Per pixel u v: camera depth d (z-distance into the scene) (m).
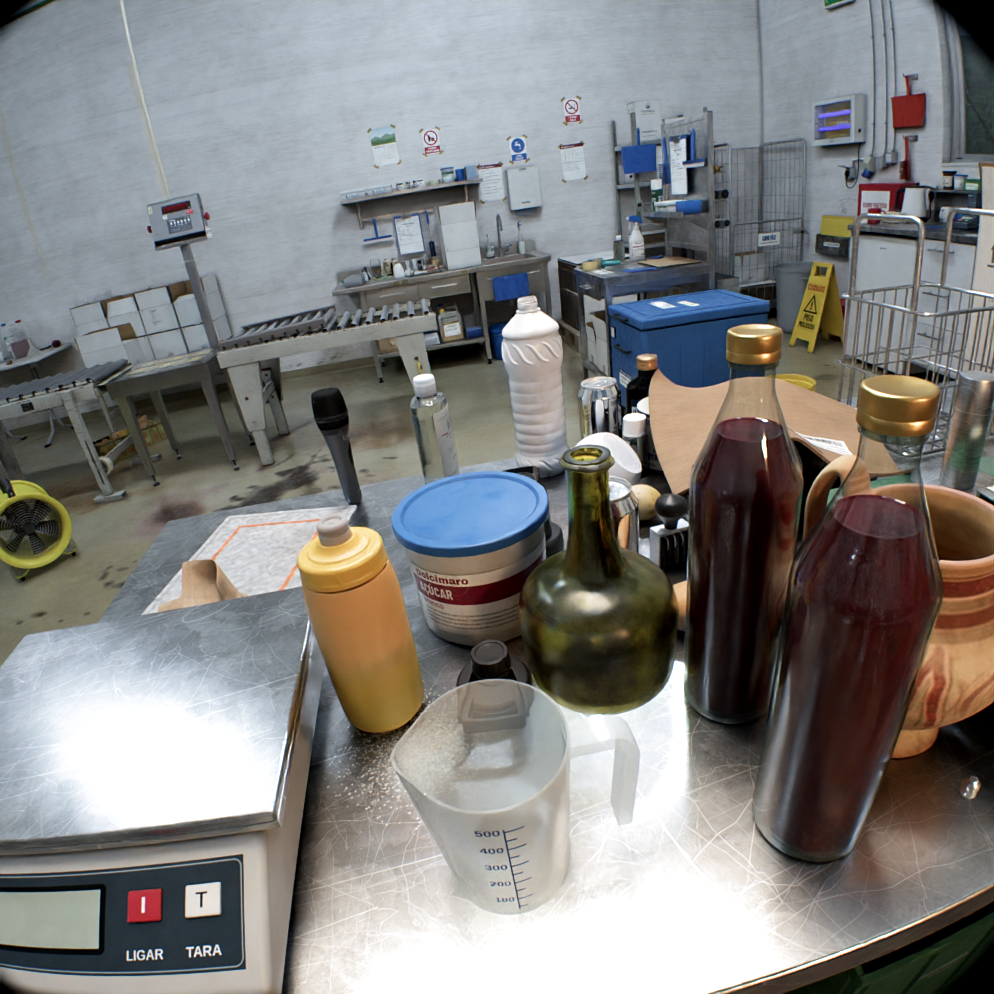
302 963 0.330
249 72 4.387
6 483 2.649
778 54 4.511
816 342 4.343
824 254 4.642
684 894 0.338
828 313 4.180
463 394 4.365
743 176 5.215
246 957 0.296
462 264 4.710
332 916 0.356
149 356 4.907
